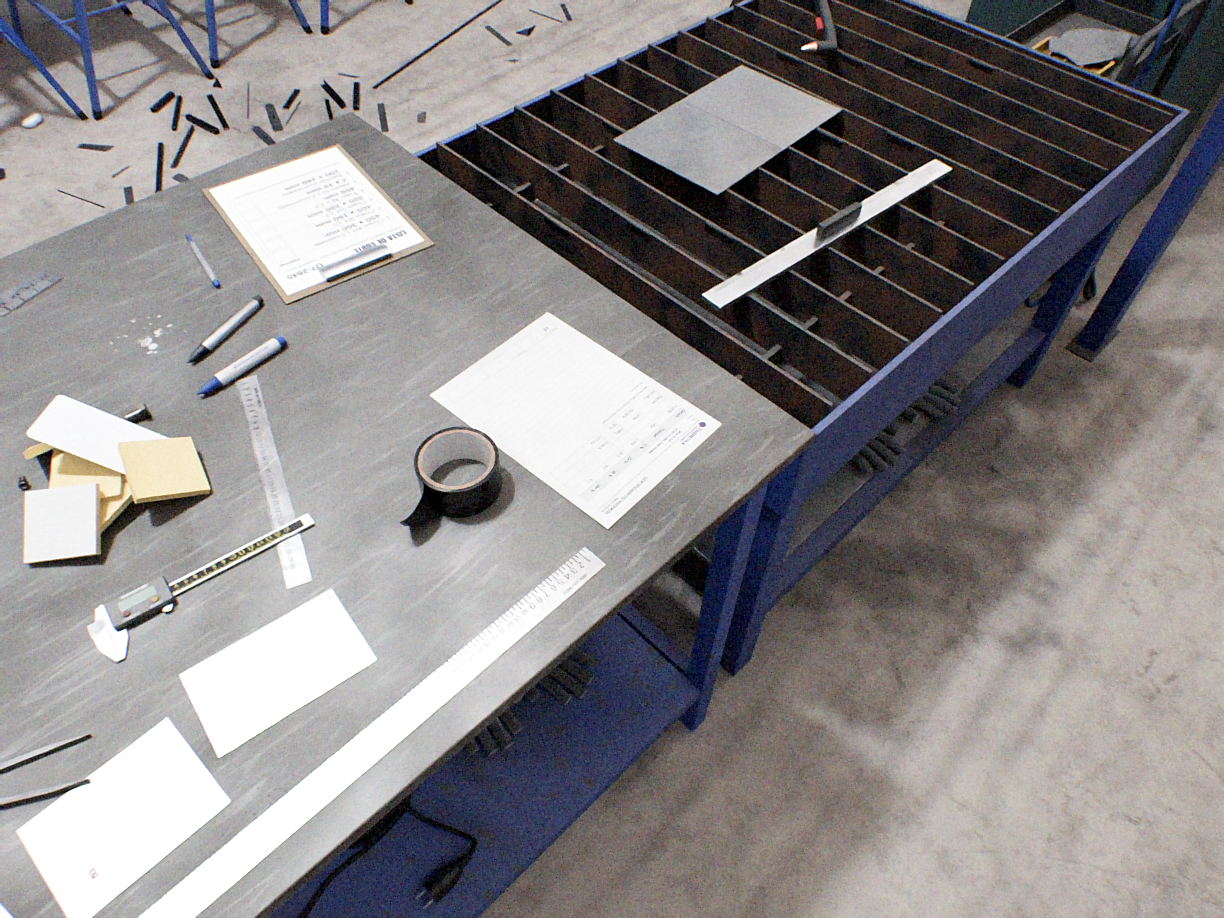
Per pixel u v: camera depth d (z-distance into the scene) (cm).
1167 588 197.1
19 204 277.3
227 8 365.4
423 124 312.2
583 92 182.1
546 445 103.0
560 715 154.5
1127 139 172.7
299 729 80.9
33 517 91.5
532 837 141.5
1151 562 201.4
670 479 100.4
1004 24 252.6
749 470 101.5
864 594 194.3
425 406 106.6
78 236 125.9
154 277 120.6
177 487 95.1
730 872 157.4
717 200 156.8
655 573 92.7
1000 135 171.4
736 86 176.1
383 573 91.6
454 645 86.6
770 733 173.8
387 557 92.9
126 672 84.1
